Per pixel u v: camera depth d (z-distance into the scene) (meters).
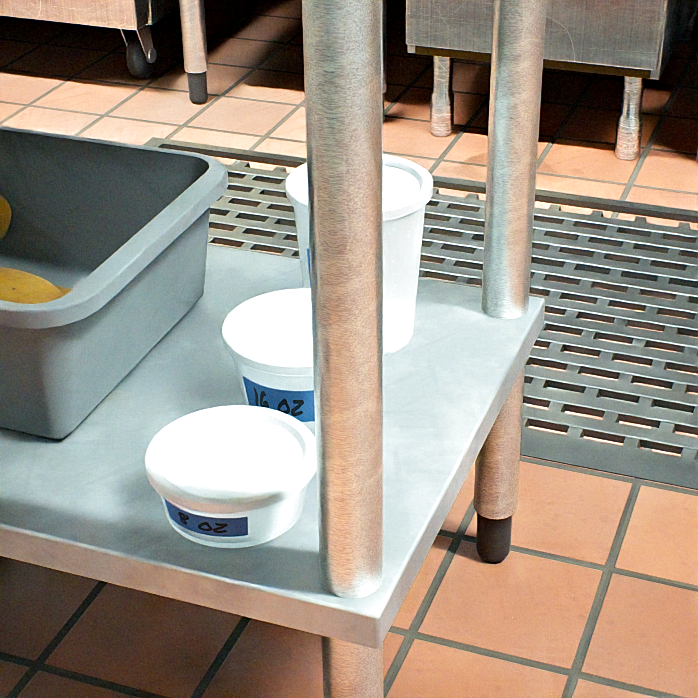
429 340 1.191
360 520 0.877
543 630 1.287
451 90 2.287
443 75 2.263
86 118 2.412
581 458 1.512
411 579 0.957
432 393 1.119
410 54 2.676
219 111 2.432
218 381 1.139
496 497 1.320
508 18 1.088
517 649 1.266
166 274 1.155
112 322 1.079
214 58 2.672
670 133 2.316
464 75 2.571
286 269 1.308
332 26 0.715
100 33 2.812
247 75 2.588
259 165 2.225
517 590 1.336
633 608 1.311
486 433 1.110
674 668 1.243
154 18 2.435
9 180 1.289
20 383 1.034
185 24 2.384
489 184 1.169
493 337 1.194
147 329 1.150
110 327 1.078
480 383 1.131
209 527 0.939
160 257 1.132
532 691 1.221
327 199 0.766
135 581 0.958
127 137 2.334
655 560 1.371
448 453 1.047
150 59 2.547
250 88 2.528
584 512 1.439
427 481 1.017
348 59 0.723
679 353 1.687
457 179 2.141
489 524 1.342
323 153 0.753
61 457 1.050
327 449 0.854
